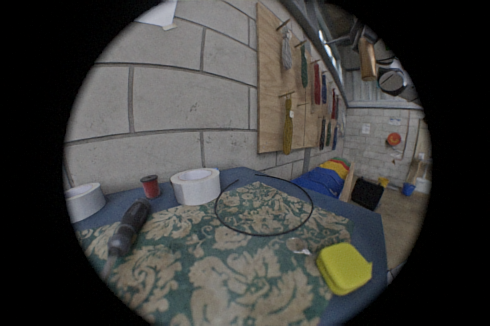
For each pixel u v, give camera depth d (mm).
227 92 394
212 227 149
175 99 290
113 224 114
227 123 429
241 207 201
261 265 95
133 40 151
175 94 286
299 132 767
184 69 279
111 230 102
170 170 332
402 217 890
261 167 611
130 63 175
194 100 329
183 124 328
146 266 75
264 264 96
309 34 673
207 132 387
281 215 176
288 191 264
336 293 53
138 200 145
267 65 454
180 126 323
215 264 95
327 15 1312
